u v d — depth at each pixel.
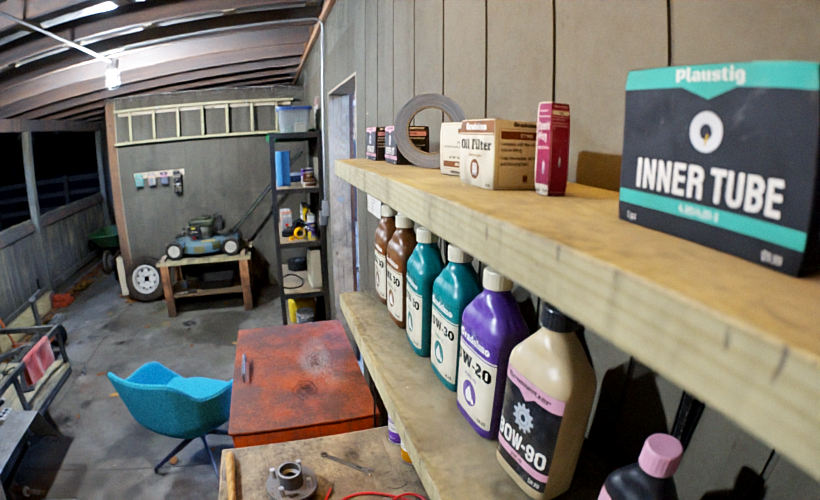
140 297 4.298
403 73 1.151
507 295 0.513
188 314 4.094
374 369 0.730
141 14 1.906
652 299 0.159
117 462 1.998
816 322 0.111
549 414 0.393
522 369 0.430
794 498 0.230
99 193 5.962
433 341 0.694
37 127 3.772
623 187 0.279
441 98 0.661
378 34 1.368
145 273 4.358
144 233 4.330
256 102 4.330
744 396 0.115
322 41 2.630
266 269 4.909
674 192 0.233
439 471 0.484
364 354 0.810
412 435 0.552
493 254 0.291
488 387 0.514
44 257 3.985
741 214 0.187
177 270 4.422
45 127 3.971
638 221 0.267
